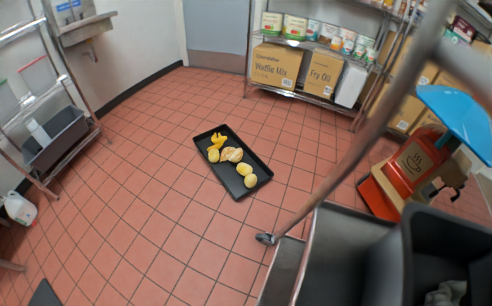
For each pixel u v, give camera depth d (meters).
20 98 0.491
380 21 0.925
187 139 1.119
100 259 0.528
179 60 1.995
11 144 0.482
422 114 0.940
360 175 0.997
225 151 1.001
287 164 1.030
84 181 0.795
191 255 0.635
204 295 0.522
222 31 1.562
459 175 0.366
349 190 0.915
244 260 0.642
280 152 1.095
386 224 0.295
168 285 0.528
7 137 0.435
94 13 0.755
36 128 0.550
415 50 0.088
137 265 0.558
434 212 0.177
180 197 0.827
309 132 1.259
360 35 0.988
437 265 0.203
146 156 0.989
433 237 0.196
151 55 1.545
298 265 0.506
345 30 1.000
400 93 0.116
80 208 0.673
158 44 1.563
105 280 0.470
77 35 0.577
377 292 0.165
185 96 1.505
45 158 0.583
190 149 1.060
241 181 0.923
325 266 0.249
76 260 0.482
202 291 0.533
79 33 0.583
